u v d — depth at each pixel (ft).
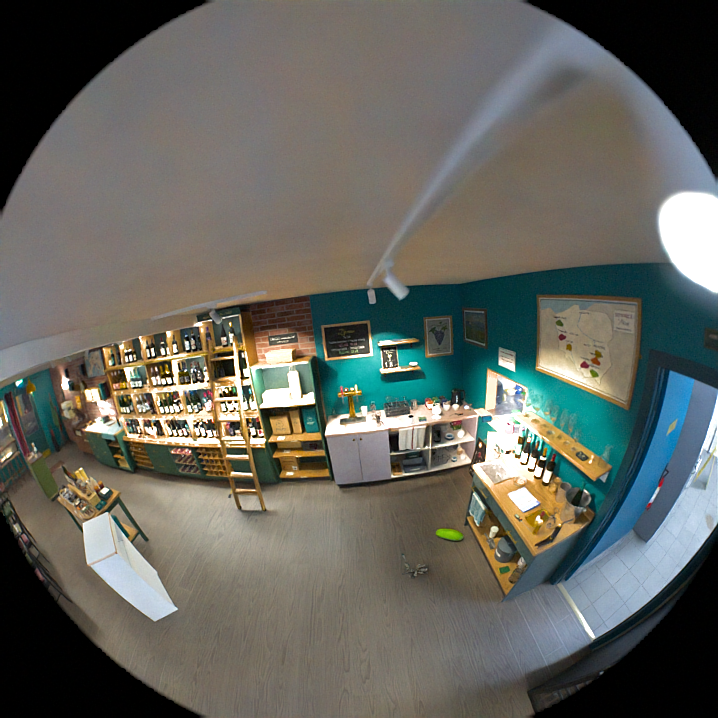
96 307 2.070
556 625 1.989
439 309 10.311
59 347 2.215
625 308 2.601
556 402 4.922
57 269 0.610
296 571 5.671
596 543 2.844
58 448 8.264
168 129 0.343
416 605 4.279
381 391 10.950
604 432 3.256
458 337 10.629
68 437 10.424
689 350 1.225
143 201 0.678
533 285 5.372
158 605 2.434
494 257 3.609
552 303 4.735
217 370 9.722
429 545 6.474
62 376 9.267
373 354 10.568
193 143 0.484
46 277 0.552
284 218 1.533
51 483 3.863
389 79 0.380
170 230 1.132
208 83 0.235
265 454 9.769
